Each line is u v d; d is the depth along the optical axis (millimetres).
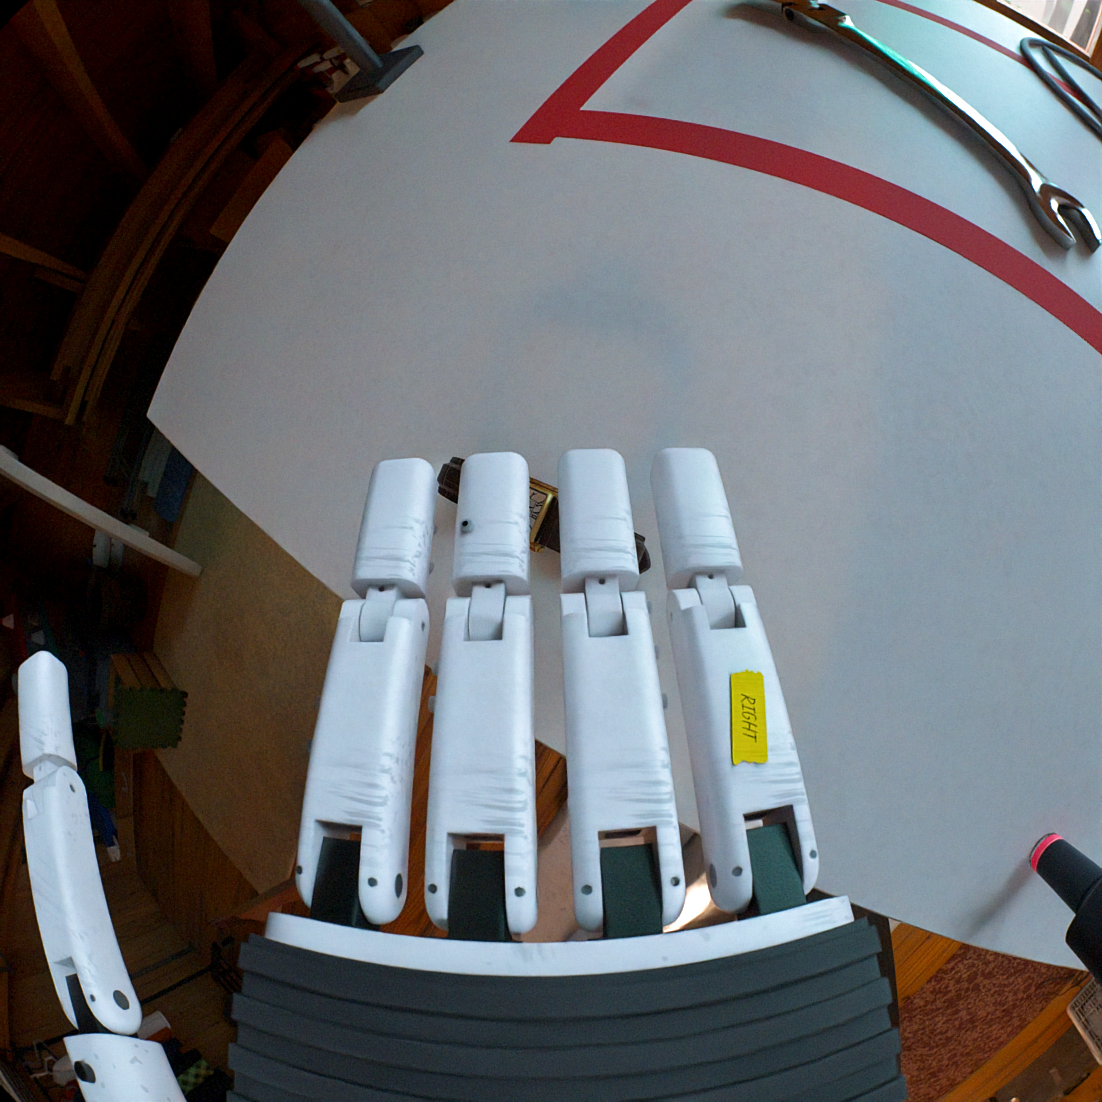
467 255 184
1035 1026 409
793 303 144
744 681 69
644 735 65
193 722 1345
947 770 118
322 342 207
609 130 169
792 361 143
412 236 196
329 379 202
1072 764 98
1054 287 106
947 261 124
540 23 194
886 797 124
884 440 133
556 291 170
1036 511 113
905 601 128
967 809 113
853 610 133
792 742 63
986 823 109
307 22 772
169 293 1537
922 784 120
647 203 162
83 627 1329
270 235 240
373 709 67
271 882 1204
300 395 208
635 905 50
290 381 212
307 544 198
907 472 130
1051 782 101
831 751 132
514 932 50
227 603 1287
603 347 163
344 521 192
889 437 132
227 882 1302
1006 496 118
